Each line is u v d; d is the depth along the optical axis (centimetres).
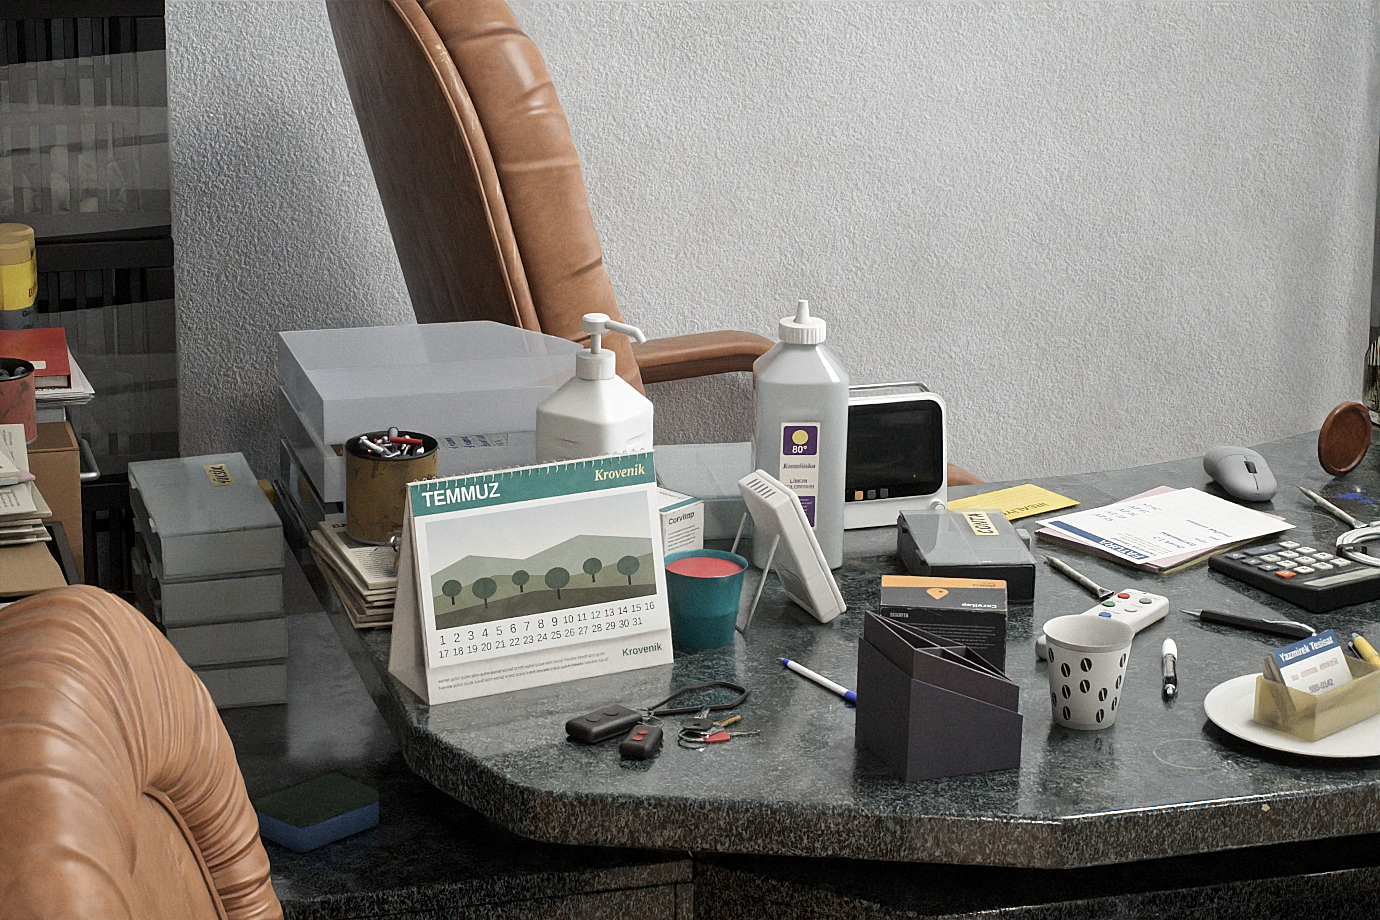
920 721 249.6
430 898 273.4
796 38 411.0
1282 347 445.1
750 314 420.5
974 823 245.4
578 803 247.5
